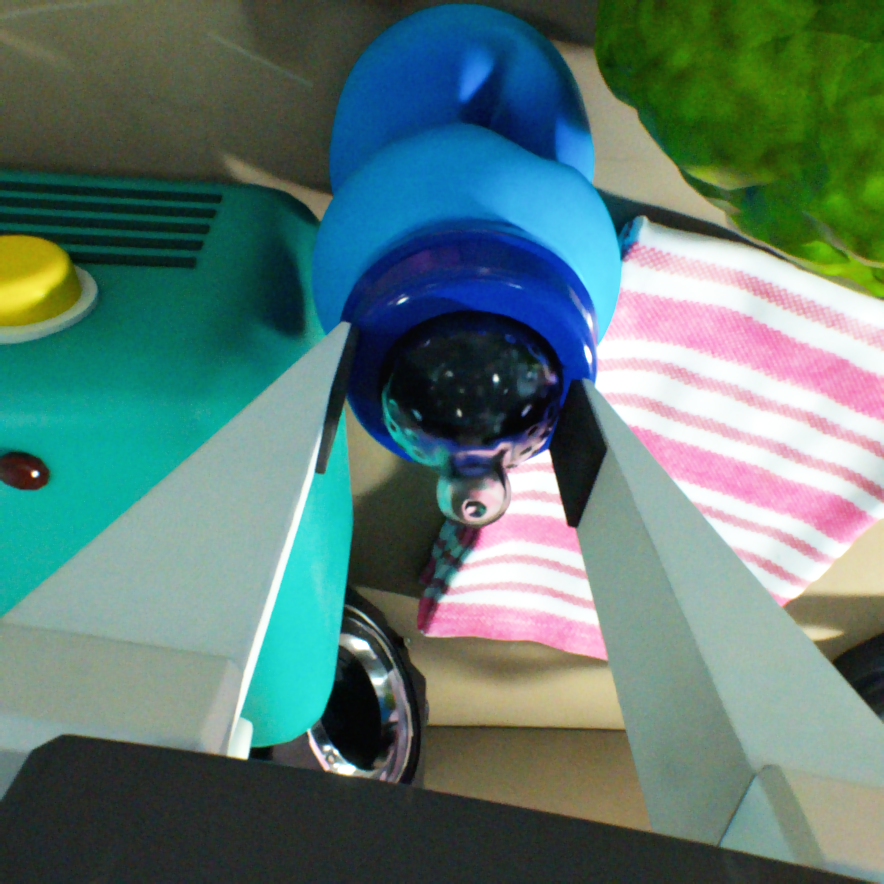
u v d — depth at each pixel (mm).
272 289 230
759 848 76
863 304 307
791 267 300
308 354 148
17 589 234
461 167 178
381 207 181
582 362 174
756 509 382
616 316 299
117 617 78
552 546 402
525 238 171
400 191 179
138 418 198
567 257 184
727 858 58
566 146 227
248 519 97
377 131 221
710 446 357
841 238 169
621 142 282
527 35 234
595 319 184
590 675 497
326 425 143
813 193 168
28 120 279
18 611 76
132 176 290
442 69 219
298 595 252
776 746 85
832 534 384
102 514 214
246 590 86
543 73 231
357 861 50
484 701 516
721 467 366
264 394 129
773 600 111
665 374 332
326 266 192
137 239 236
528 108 230
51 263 205
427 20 233
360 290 178
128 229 241
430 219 178
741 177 179
